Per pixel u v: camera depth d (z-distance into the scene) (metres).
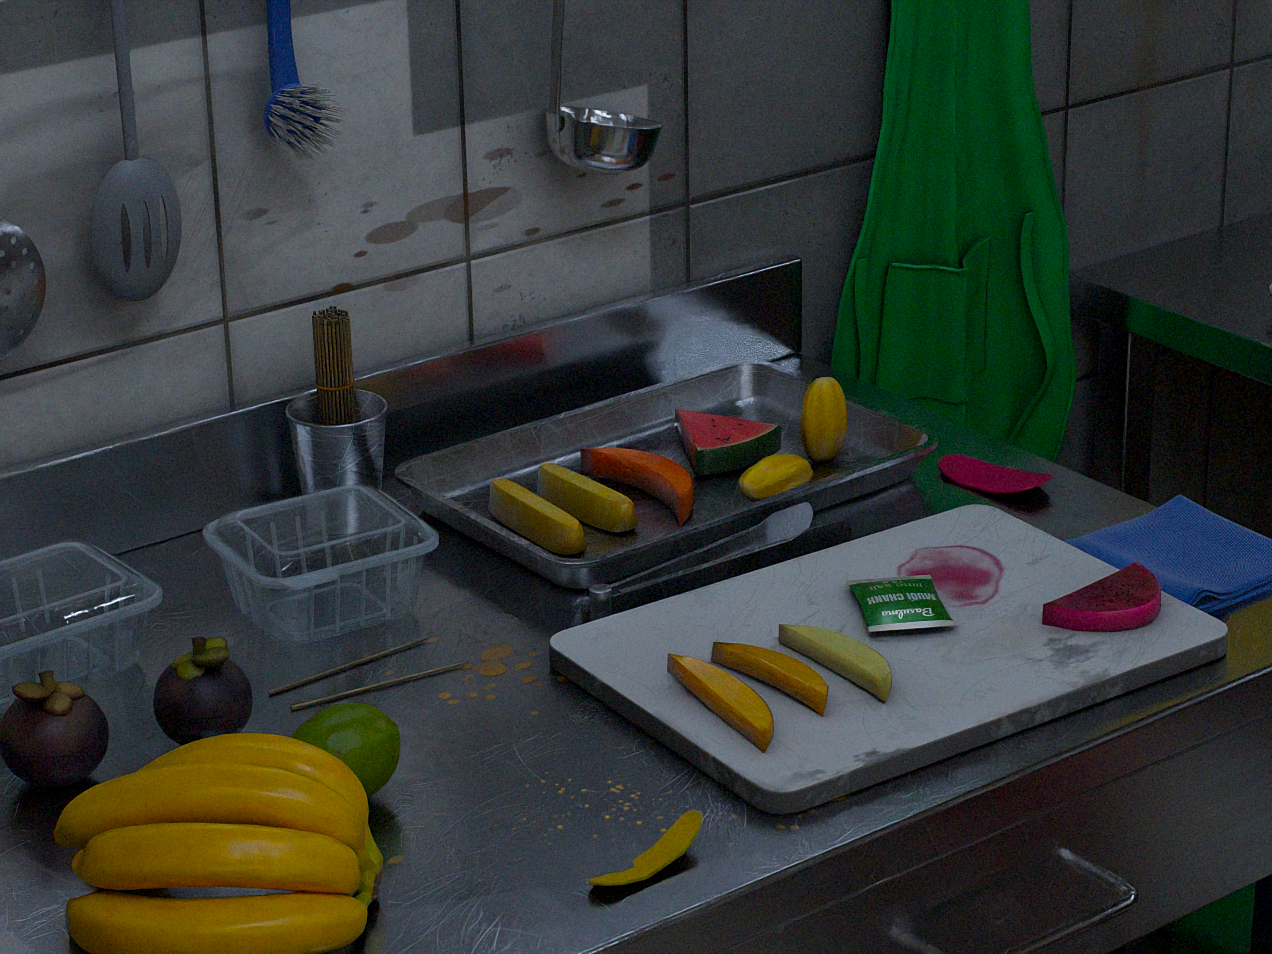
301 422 2.000
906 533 1.983
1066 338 2.473
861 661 1.781
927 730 1.728
